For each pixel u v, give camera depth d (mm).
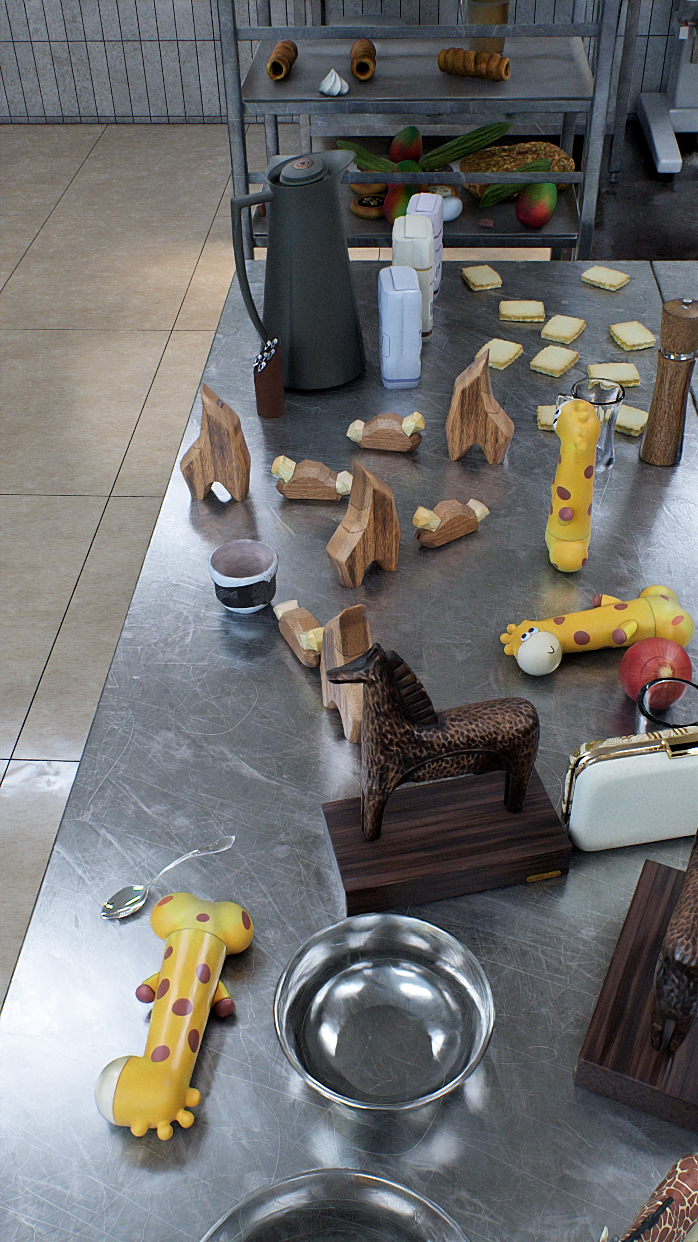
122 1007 949
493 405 1488
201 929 943
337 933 926
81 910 1020
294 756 1151
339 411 1642
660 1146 853
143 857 1062
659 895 971
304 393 1682
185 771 1139
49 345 3632
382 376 1688
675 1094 843
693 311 1395
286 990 889
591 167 1983
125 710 1205
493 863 1002
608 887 1025
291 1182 758
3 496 3015
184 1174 846
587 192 2010
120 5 4874
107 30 4939
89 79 5071
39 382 3459
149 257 4109
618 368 1690
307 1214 772
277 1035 854
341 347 1650
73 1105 888
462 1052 889
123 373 3488
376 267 1995
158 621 1310
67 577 2755
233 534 1430
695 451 1542
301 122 4438
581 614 1233
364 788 980
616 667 1235
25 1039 930
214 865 1053
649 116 4712
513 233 2100
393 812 1045
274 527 1438
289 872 1045
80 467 3109
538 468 1522
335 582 1354
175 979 913
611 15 1832
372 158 2340
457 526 1392
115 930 1004
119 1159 856
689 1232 785
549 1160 847
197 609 1324
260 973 969
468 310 1866
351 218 2210
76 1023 939
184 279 3967
